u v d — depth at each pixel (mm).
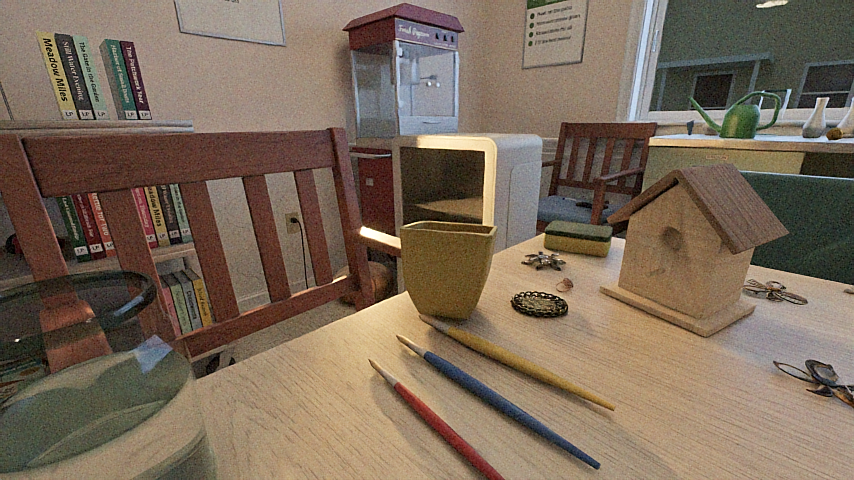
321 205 2061
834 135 1261
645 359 313
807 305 402
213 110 1594
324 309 1922
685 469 214
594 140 2255
